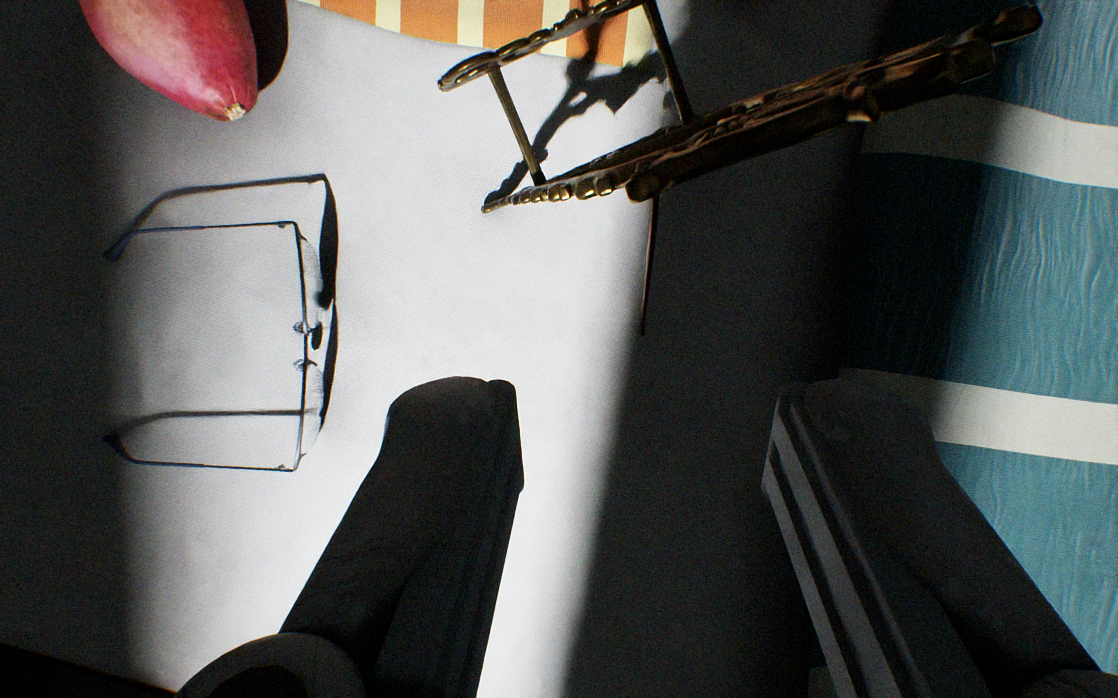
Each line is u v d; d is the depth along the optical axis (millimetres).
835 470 52
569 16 226
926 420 57
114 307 367
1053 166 339
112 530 367
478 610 51
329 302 363
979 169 332
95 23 299
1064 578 342
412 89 361
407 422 59
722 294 355
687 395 355
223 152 365
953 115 330
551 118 358
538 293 358
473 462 55
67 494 368
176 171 366
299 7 364
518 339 359
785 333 353
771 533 353
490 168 360
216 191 365
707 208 355
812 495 53
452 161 361
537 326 358
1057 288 342
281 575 363
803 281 353
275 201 364
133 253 366
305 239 339
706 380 355
